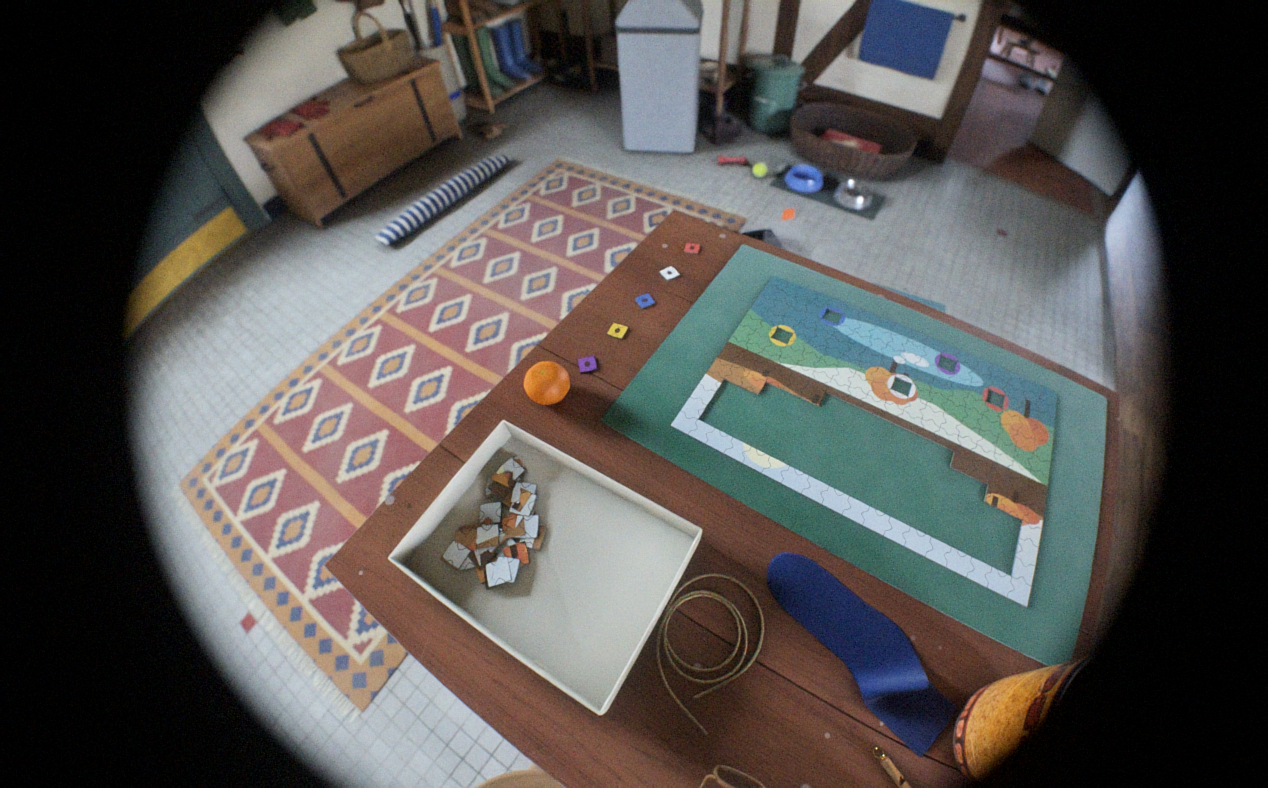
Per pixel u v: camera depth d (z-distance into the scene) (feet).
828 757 1.333
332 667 3.421
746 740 1.380
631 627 1.589
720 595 1.648
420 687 3.379
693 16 6.034
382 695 3.330
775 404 2.117
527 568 1.716
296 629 3.586
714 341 2.345
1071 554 1.646
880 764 1.305
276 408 4.958
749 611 1.621
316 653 3.479
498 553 1.740
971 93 6.538
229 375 5.285
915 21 6.126
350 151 6.790
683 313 2.478
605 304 2.532
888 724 1.372
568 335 2.407
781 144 8.001
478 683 1.493
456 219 6.933
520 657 1.431
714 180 7.340
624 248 6.377
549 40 10.228
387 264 6.377
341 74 7.094
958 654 1.487
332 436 4.733
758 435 2.026
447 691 3.368
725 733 1.395
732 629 1.587
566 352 2.340
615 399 2.166
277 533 4.098
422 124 7.641
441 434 4.727
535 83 9.928
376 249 6.593
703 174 7.451
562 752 1.370
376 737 3.137
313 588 3.804
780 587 1.658
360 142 6.859
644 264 2.715
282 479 4.437
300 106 6.443
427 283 6.081
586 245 6.437
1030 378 2.159
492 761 3.081
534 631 1.585
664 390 2.177
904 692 1.357
